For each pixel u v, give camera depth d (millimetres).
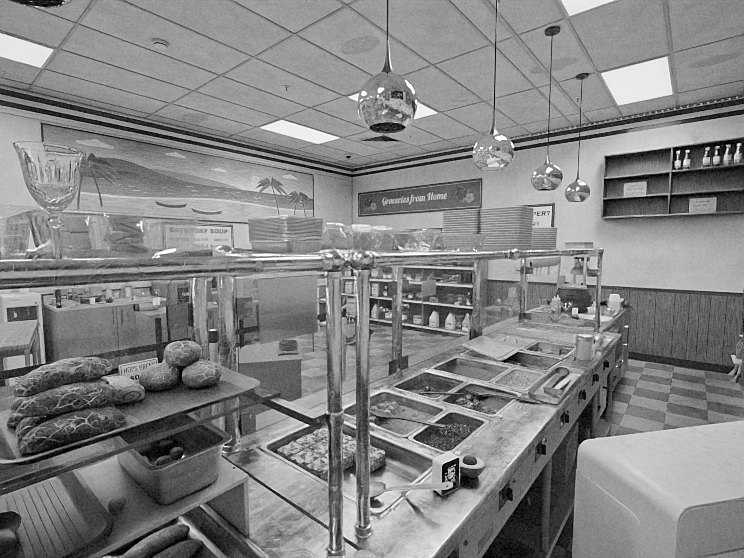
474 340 2497
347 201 8537
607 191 5484
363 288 844
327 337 789
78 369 710
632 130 5256
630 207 5322
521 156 6222
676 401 3940
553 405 1638
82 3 2837
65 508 760
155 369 887
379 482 1153
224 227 6332
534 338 2815
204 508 989
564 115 5246
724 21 3068
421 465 1244
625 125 5303
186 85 4269
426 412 1654
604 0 2792
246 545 866
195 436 954
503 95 4555
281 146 6824
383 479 1217
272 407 874
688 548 1049
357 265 835
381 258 881
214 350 2896
